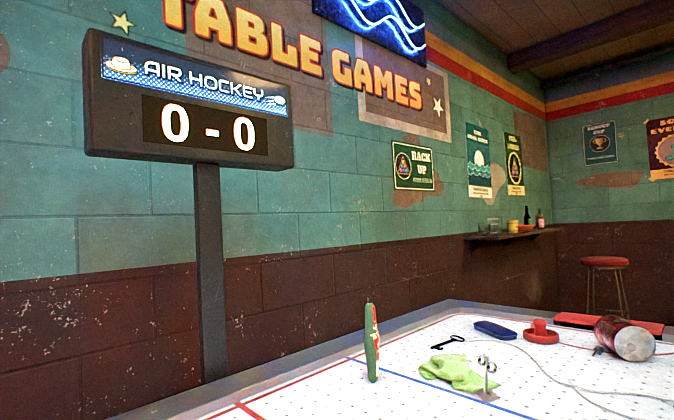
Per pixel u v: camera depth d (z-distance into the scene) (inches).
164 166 47.84
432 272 91.49
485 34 120.79
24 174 37.98
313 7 67.73
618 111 145.96
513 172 133.74
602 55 141.62
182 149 30.83
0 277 36.22
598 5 107.32
